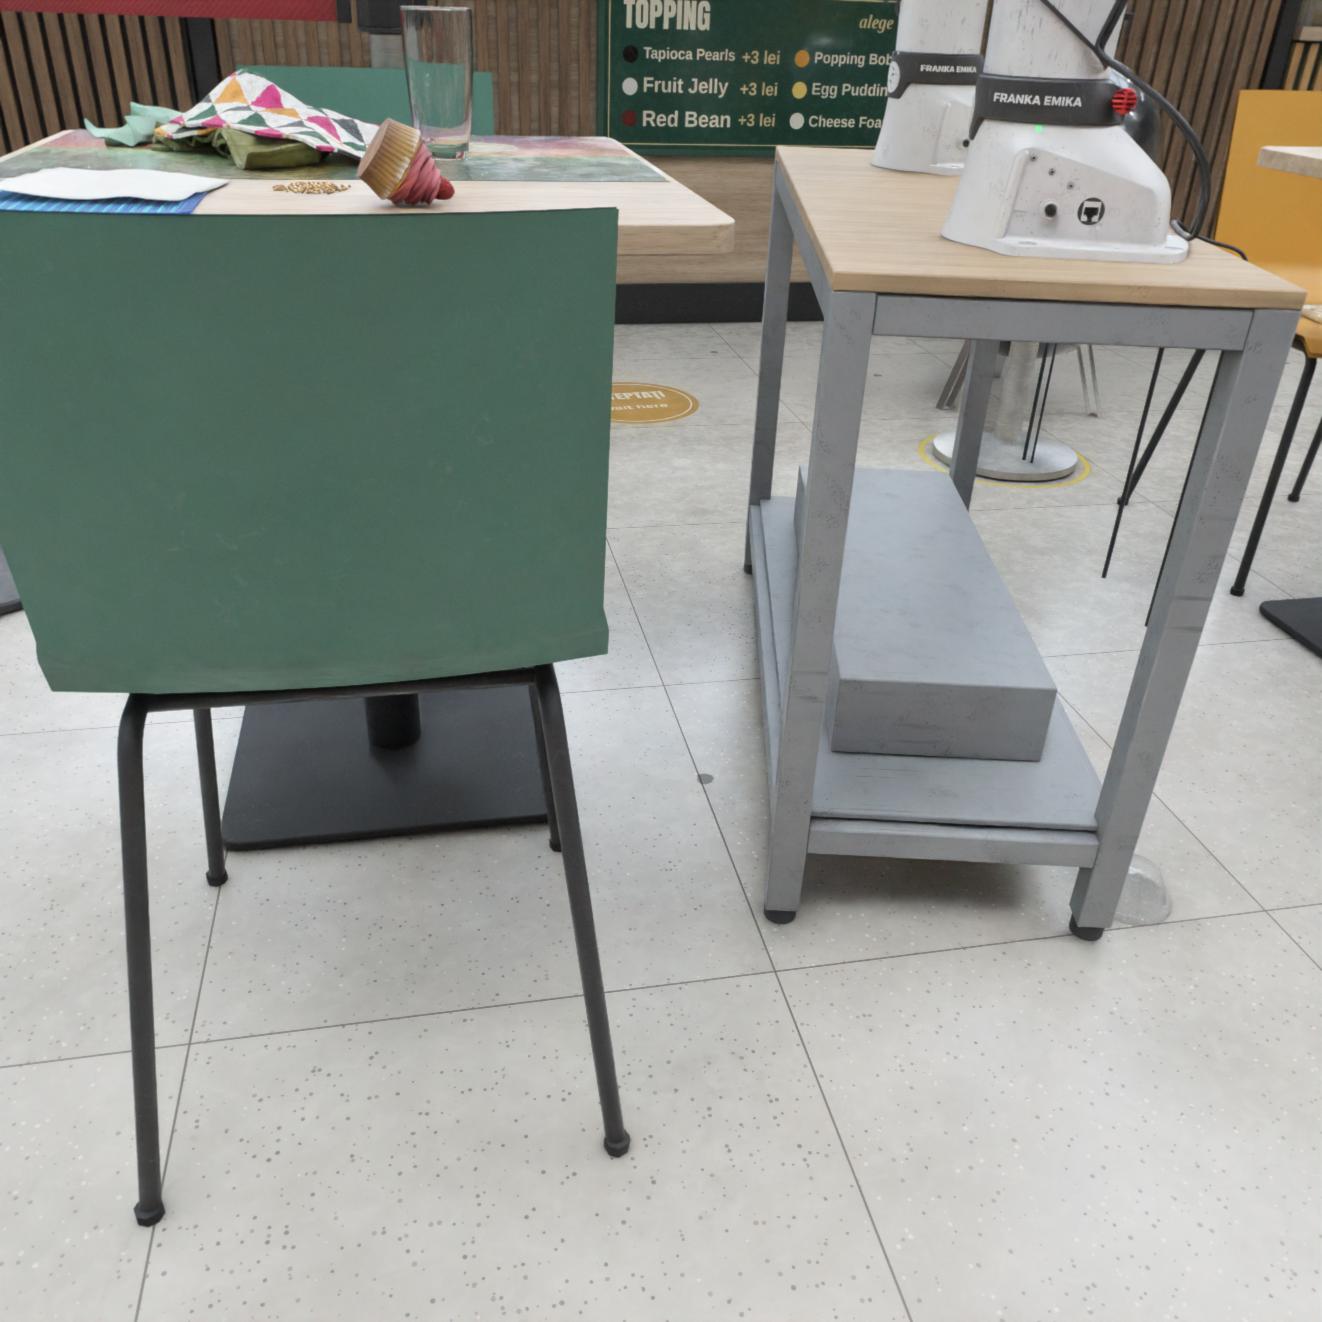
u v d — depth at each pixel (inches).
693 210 40.85
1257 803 60.07
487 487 28.84
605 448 29.59
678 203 42.17
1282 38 143.40
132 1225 37.70
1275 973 49.35
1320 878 54.95
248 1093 42.34
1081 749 54.26
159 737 62.15
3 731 62.18
